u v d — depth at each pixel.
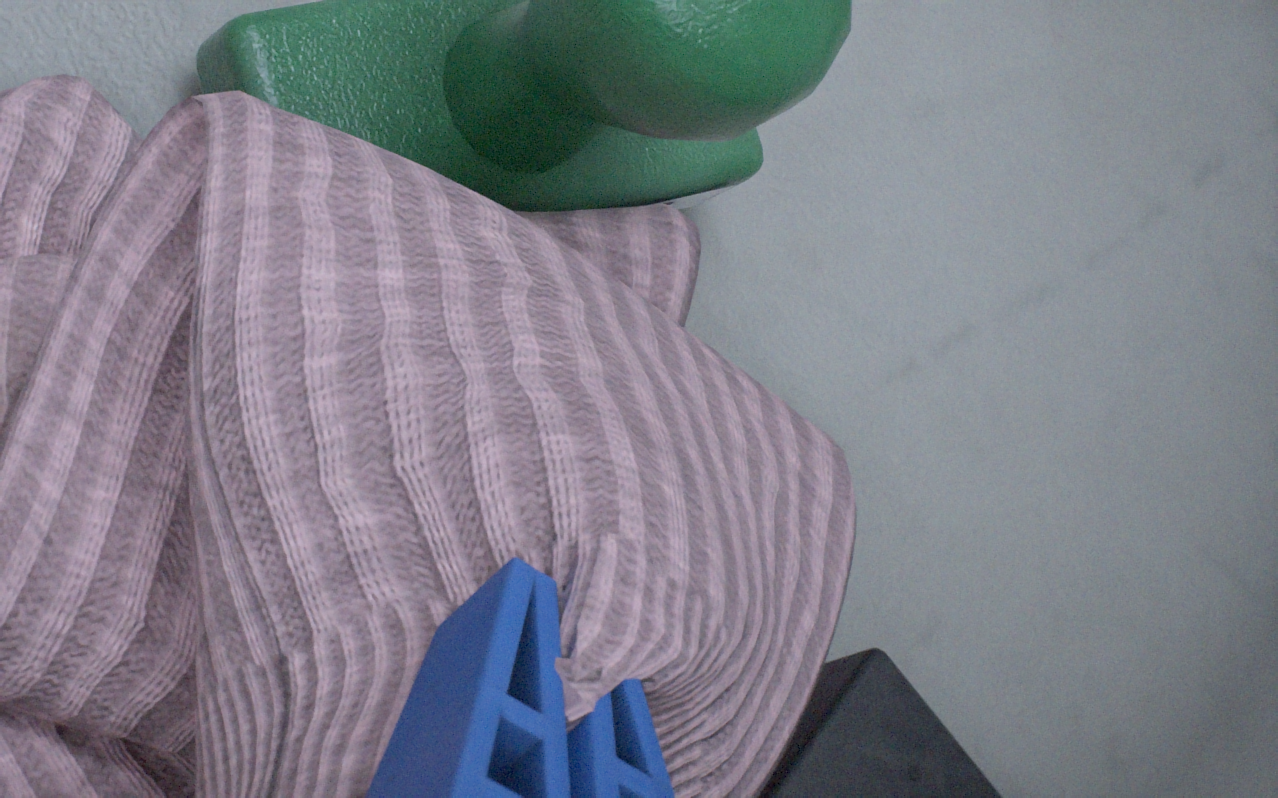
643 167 0.268
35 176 0.239
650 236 0.254
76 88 0.247
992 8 0.319
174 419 0.225
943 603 0.292
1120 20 0.330
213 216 0.213
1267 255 0.332
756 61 0.222
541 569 0.191
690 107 0.225
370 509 0.199
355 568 0.199
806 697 0.229
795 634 0.226
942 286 0.304
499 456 0.197
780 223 0.295
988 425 0.302
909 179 0.306
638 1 0.220
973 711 0.290
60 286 0.228
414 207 0.219
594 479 0.194
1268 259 0.332
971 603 0.294
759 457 0.230
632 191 0.267
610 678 0.180
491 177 0.259
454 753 0.163
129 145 0.248
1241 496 0.319
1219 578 0.314
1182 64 0.333
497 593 0.182
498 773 0.172
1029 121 0.317
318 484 0.201
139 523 0.221
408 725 0.178
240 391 0.205
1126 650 0.303
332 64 0.254
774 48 0.223
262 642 0.201
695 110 0.225
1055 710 0.296
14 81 0.255
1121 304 0.317
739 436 0.228
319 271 0.211
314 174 0.217
